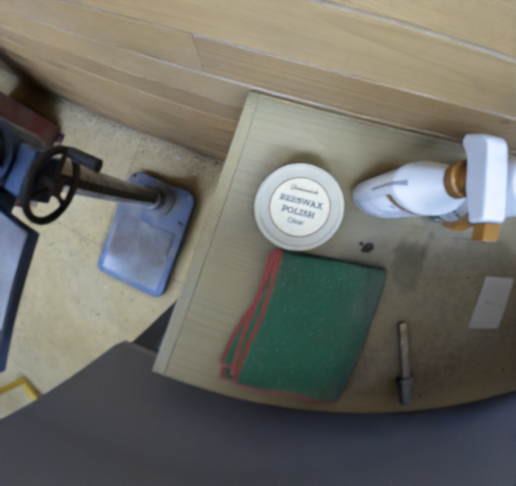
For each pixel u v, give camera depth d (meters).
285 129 0.452
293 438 0.216
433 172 0.245
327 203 0.343
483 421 0.160
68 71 0.817
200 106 0.654
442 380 0.233
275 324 0.306
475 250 0.340
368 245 0.365
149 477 0.094
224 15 0.328
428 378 0.241
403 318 0.304
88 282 1.004
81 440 0.119
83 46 0.570
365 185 0.360
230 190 0.410
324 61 0.346
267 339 0.295
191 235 1.135
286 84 0.428
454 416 0.210
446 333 0.279
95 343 0.855
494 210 0.160
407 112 0.393
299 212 0.340
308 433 0.230
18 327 0.827
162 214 1.112
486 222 0.158
